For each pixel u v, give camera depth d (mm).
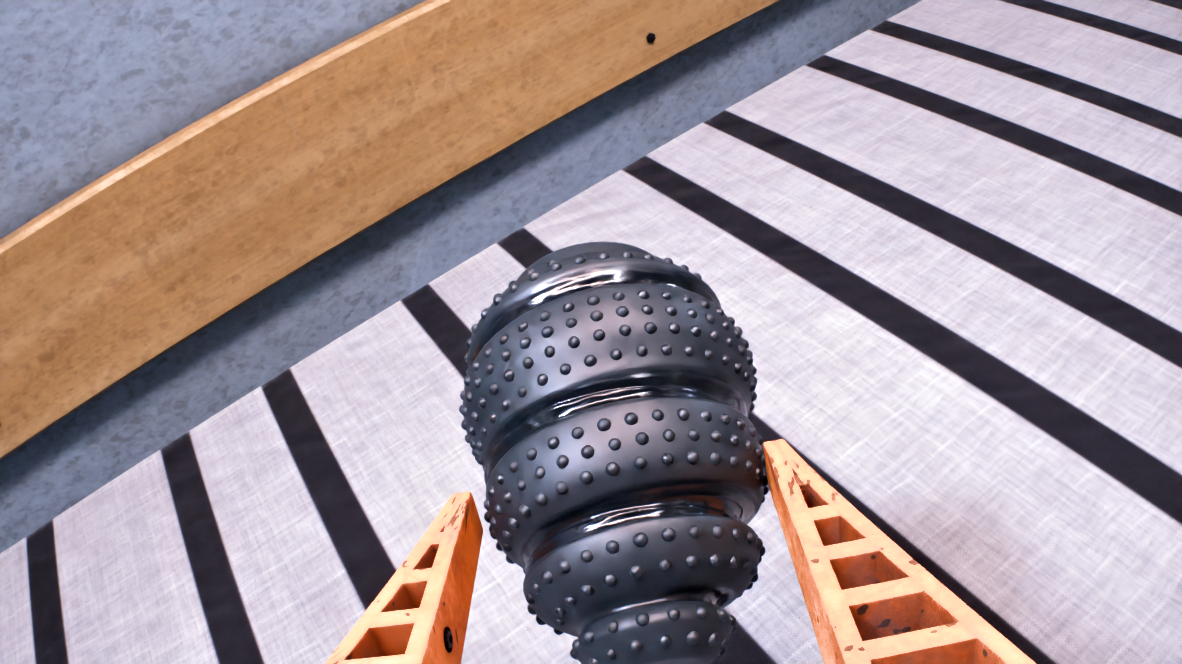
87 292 543
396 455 421
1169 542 279
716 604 157
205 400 657
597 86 698
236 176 567
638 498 145
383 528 388
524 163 719
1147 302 363
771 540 331
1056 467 317
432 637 123
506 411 159
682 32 718
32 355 540
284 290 651
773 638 301
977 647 98
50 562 429
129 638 376
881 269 427
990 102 513
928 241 433
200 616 376
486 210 721
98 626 386
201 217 566
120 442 630
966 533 309
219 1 519
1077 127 471
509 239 536
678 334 157
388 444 429
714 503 150
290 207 601
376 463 421
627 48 696
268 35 549
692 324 160
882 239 444
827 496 136
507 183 720
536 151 720
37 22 460
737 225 485
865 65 585
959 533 310
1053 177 444
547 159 730
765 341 412
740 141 551
